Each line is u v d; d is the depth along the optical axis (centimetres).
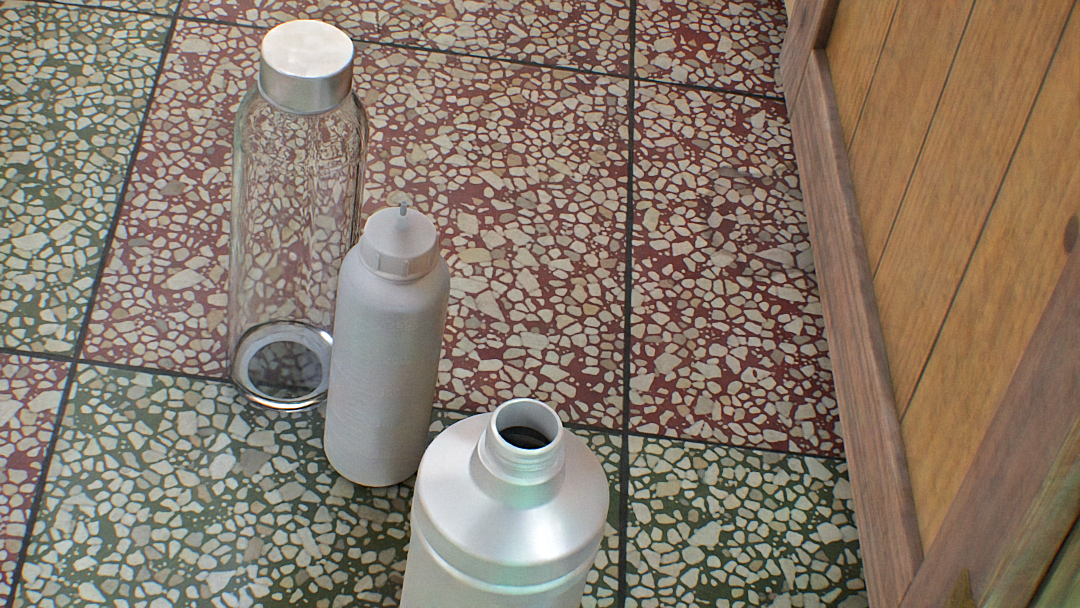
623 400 104.7
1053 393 63.9
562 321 108.2
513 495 75.4
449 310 107.6
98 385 100.4
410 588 81.0
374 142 116.4
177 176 112.1
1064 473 63.5
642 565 97.2
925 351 80.7
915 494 80.3
